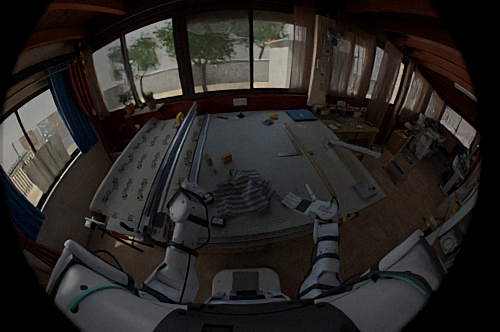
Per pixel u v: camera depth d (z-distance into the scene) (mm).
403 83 1525
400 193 1391
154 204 581
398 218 1081
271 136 1301
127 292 53
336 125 1570
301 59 1387
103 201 661
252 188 788
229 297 283
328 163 984
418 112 1922
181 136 1079
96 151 1532
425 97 1529
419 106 1750
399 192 1413
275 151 1125
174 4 872
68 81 716
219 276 765
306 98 1796
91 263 61
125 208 687
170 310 50
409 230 847
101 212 600
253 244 581
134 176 921
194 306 59
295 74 1516
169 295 187
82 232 910
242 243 588
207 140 1280
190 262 286
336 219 436
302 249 1172
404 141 1964
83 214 1043
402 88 1503
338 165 958
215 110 1815
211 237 607
